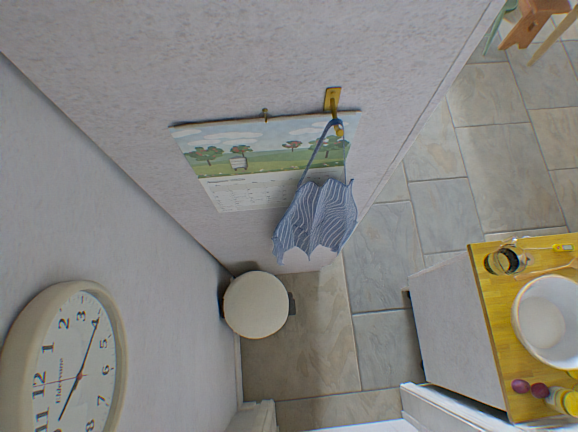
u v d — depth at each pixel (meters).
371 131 0.631
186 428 0.969
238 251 1.447
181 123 0.547
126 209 0.724
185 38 0.392
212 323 1.438
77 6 0.339
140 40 0.387
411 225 2.279
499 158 2.438
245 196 0.844
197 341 1.180
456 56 0.464
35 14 0.341
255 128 0.566
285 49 0.423
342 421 1.928
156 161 0.655
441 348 1.640
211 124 0.540
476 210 2.321
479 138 2.484
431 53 0.454
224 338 1.669
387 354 2.038
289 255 1.635
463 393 1.458
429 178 2.383
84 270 0.546
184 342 1.034
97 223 0.600
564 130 2.517
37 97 0.468
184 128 0.542
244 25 0.383
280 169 0.721
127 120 0.525
